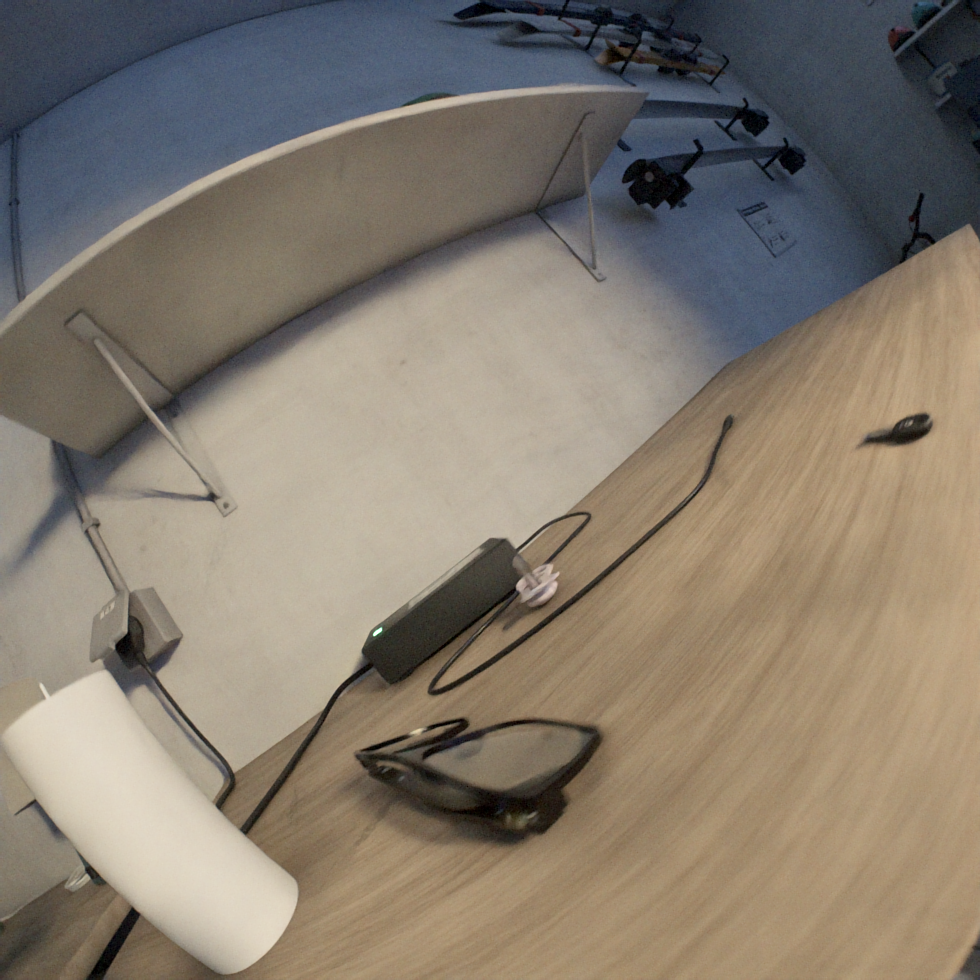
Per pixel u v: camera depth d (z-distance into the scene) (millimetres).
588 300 697
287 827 209
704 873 66
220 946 85
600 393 664
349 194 399
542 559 458
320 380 550
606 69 968
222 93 589
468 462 585
